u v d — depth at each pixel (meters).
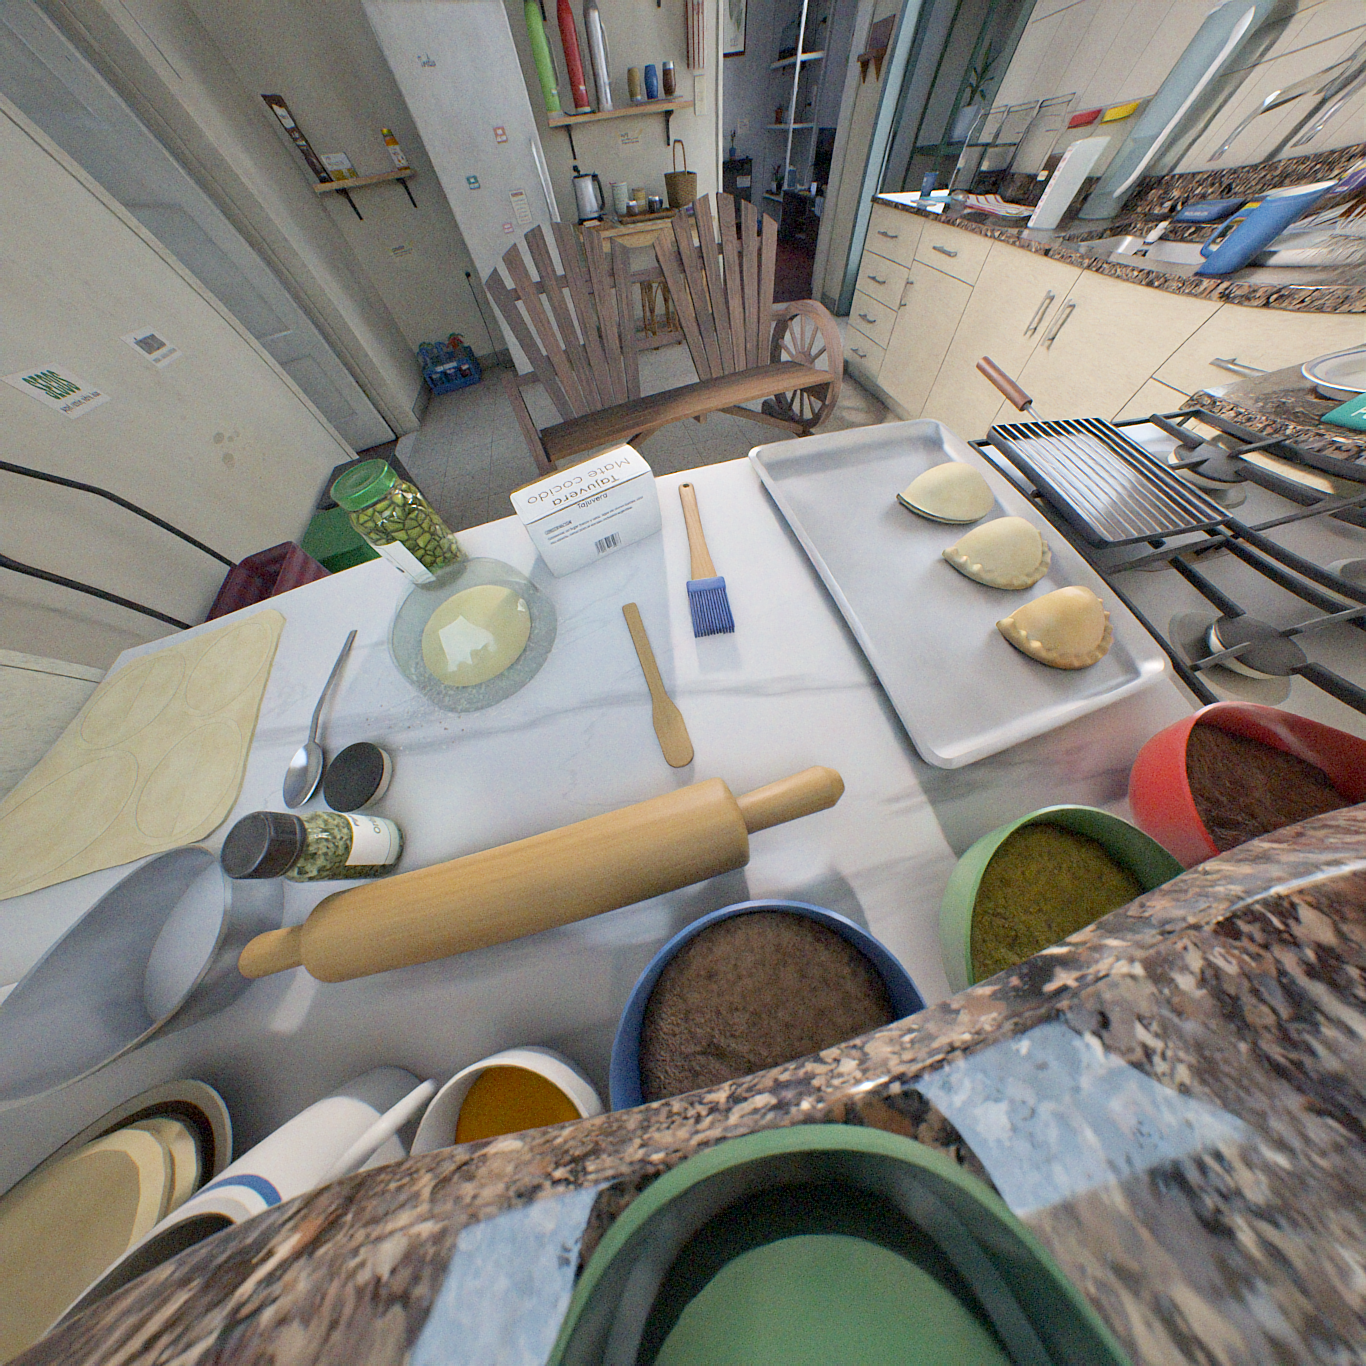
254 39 1.398
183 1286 0.078
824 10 2.965
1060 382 1.074
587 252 1.119
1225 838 0.169
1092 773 0.234
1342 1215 0.065
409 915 0.178
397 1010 0.199
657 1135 0.080
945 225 1.222
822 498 0.373
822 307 1.322
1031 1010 0.081
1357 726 0.265
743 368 1.565
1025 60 1.225
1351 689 0.245
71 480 0.620
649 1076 0.149
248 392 1.087
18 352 0.675
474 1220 0.069
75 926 0.195
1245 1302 0.061
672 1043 0.155
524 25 1.462
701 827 0.191
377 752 0.262
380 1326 0.065
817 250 2.810
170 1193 0.152
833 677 0.284
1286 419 0.416
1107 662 0.269
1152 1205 0.064
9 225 0.735
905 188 2.217
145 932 0.218
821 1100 0.078
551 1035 0.193
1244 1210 0.064
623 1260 0.060
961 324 1.335
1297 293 0.653
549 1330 0.062
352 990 0.205
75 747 0.301
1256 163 0.904
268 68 1.433
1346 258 0.646
